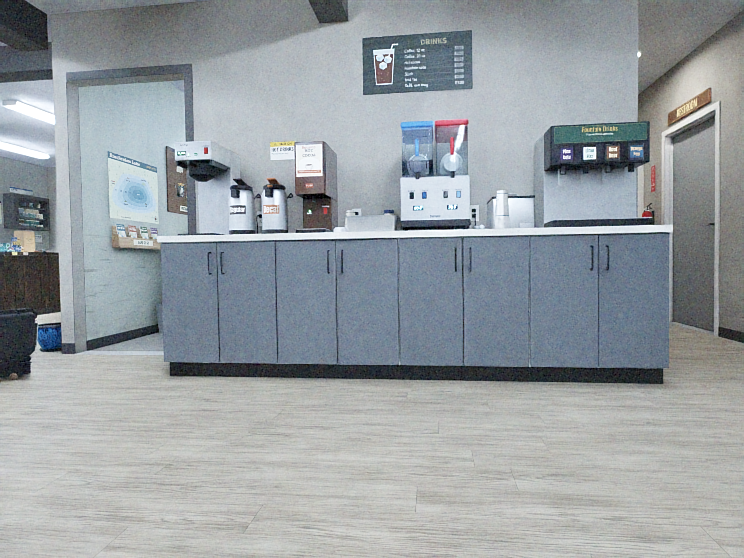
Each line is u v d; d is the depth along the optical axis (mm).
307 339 2809
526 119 3288
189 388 2685
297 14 3463
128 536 1235
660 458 1665
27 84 5137
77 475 1597
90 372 3119
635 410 2189
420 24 3357
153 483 1530
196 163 3120
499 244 2654
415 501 1392
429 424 2042
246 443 1857
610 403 2299
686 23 4000
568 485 1477
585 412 2170
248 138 3538
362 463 1659
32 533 1255
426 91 3361
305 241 2791
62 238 3752
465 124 2864
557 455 1702
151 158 4814
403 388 2621
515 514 1314
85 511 1363
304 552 1156
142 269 4646
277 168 3518
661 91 5155
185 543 1200
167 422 2116
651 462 1633
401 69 3378
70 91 3745
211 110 3567
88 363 3405
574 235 2603
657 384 2628
